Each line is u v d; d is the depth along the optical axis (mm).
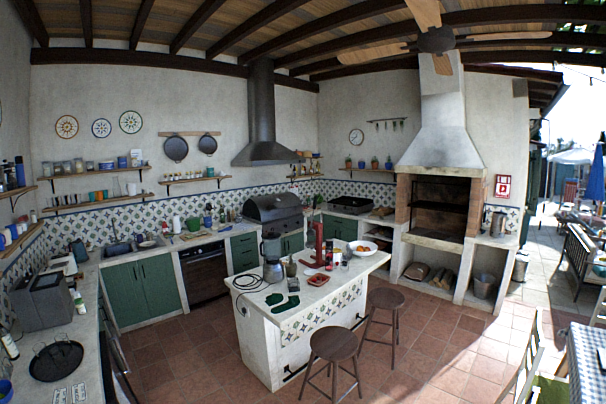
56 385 638
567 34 1183
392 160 3650
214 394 1584
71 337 960
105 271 2015
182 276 2643
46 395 569
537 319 927
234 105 3471
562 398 706
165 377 1693
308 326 1786
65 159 2070
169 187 2980
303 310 1400
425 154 2740
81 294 1402
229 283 1737
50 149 1937
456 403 1298
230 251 3029
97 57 2052
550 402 727
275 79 3803
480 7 1408
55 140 1963
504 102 2286
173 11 1840
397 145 3544
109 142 2396
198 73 3016
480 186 2255
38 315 932
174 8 1788
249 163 3157
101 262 1991
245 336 1775
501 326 1990
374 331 2317
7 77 1113
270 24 2297
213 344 2185
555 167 9364
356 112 4002
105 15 1628
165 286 2472
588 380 554
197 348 2108
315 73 4262
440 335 2093
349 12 1855
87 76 2082
